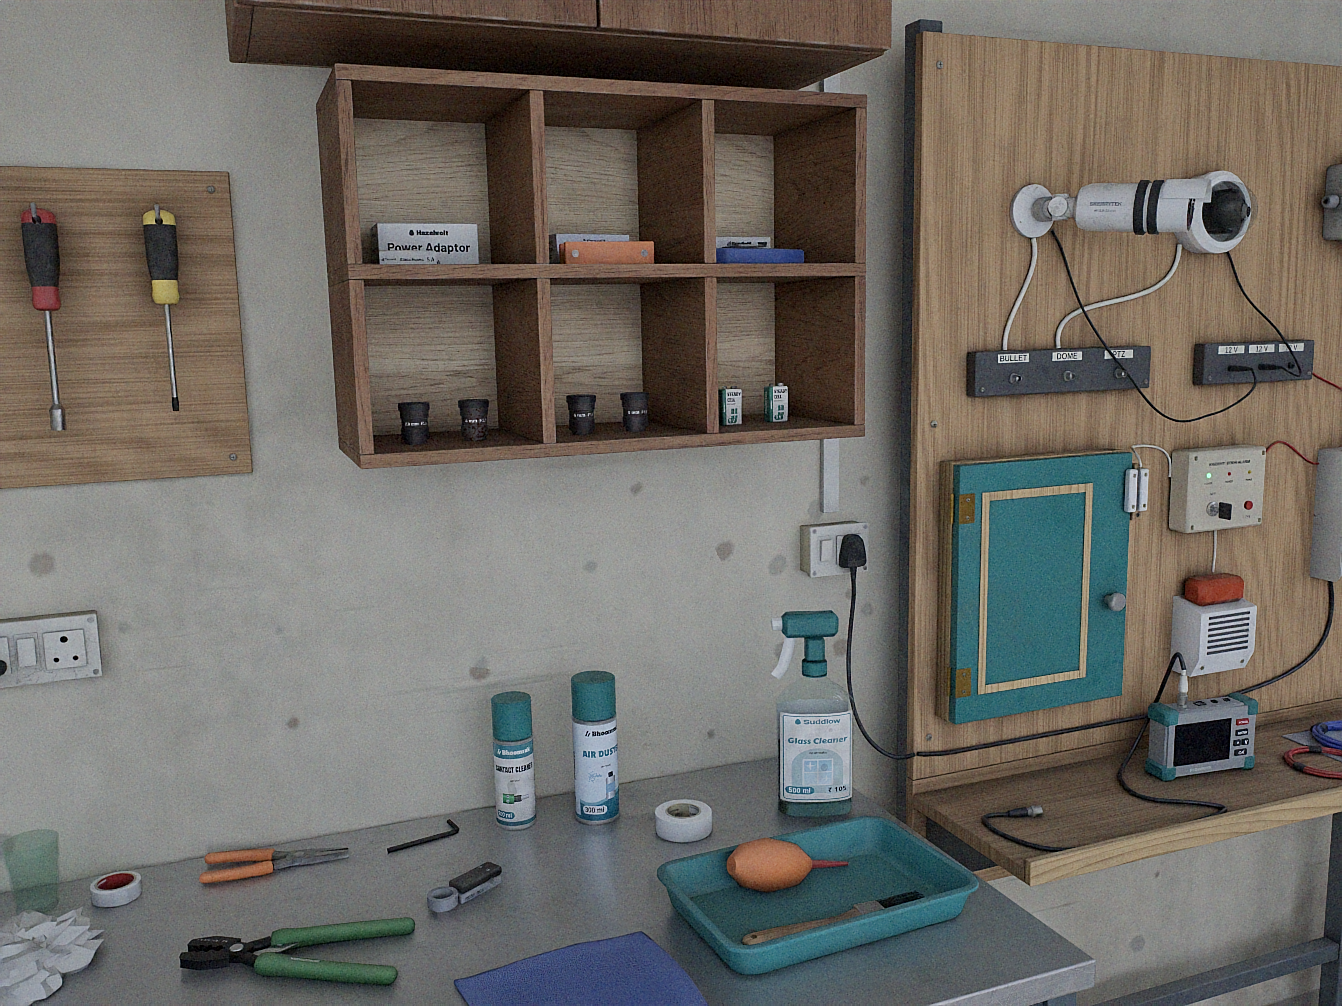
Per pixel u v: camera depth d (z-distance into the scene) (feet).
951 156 4.881
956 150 4.886
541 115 3.928
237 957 3.709
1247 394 5.388
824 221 4.651
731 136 4.932
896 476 5.507
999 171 4.980
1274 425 5.790
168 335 4.066
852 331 4.514
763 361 5.139
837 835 4.375
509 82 3.870
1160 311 5.417
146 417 4.209
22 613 4.203
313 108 4.325
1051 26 5.472
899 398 5.452
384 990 3.580
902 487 5.203
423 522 4.699
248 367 4.369
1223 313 5.562
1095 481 5.220
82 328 4.092
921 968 3.637
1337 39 6.143
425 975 3.658
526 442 4.157
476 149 4.546
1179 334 5.479
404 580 4.704
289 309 4.394
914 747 5.247
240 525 4.439
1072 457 5.155
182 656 4.428
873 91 5.175
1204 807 5.073
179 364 4.225
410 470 4.650
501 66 4.354
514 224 4.230
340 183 3.768
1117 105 5.160
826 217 4.633
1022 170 5.022
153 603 4.363
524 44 4.019
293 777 4.650
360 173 4.399
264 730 4.582
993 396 5.134
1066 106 5.060
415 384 4.588
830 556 5.270
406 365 4.564
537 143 3.936
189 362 4.236
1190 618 5.608
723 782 5.131
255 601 4.499
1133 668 5.671
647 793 5.029
